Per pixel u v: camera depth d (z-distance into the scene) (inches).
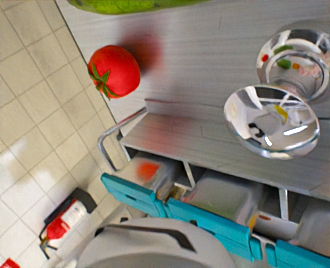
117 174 10.77
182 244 3.39
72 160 73.91
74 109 71.99
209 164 9.32
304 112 5.24
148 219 5.15
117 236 4.66
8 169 61.47
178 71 10.68
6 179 61.47
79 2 8.79
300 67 6.62
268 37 7.81
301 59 6.65
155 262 3.00
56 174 70.86
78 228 78.94
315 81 6.68
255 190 8.52
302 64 6.63
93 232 77.26
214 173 9.47
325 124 8.32
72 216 70.53
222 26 8.42
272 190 9.78
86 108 74.78
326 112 8.23
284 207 8.40
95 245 4.73
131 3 7.87
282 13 7.20
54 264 74.58
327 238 6.66
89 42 12.80
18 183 63.68
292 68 6.67
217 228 7.97
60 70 67.34
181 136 11.02
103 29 11.67
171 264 3.00
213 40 8.91
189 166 10.13
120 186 10.47
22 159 63.54
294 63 6.70
